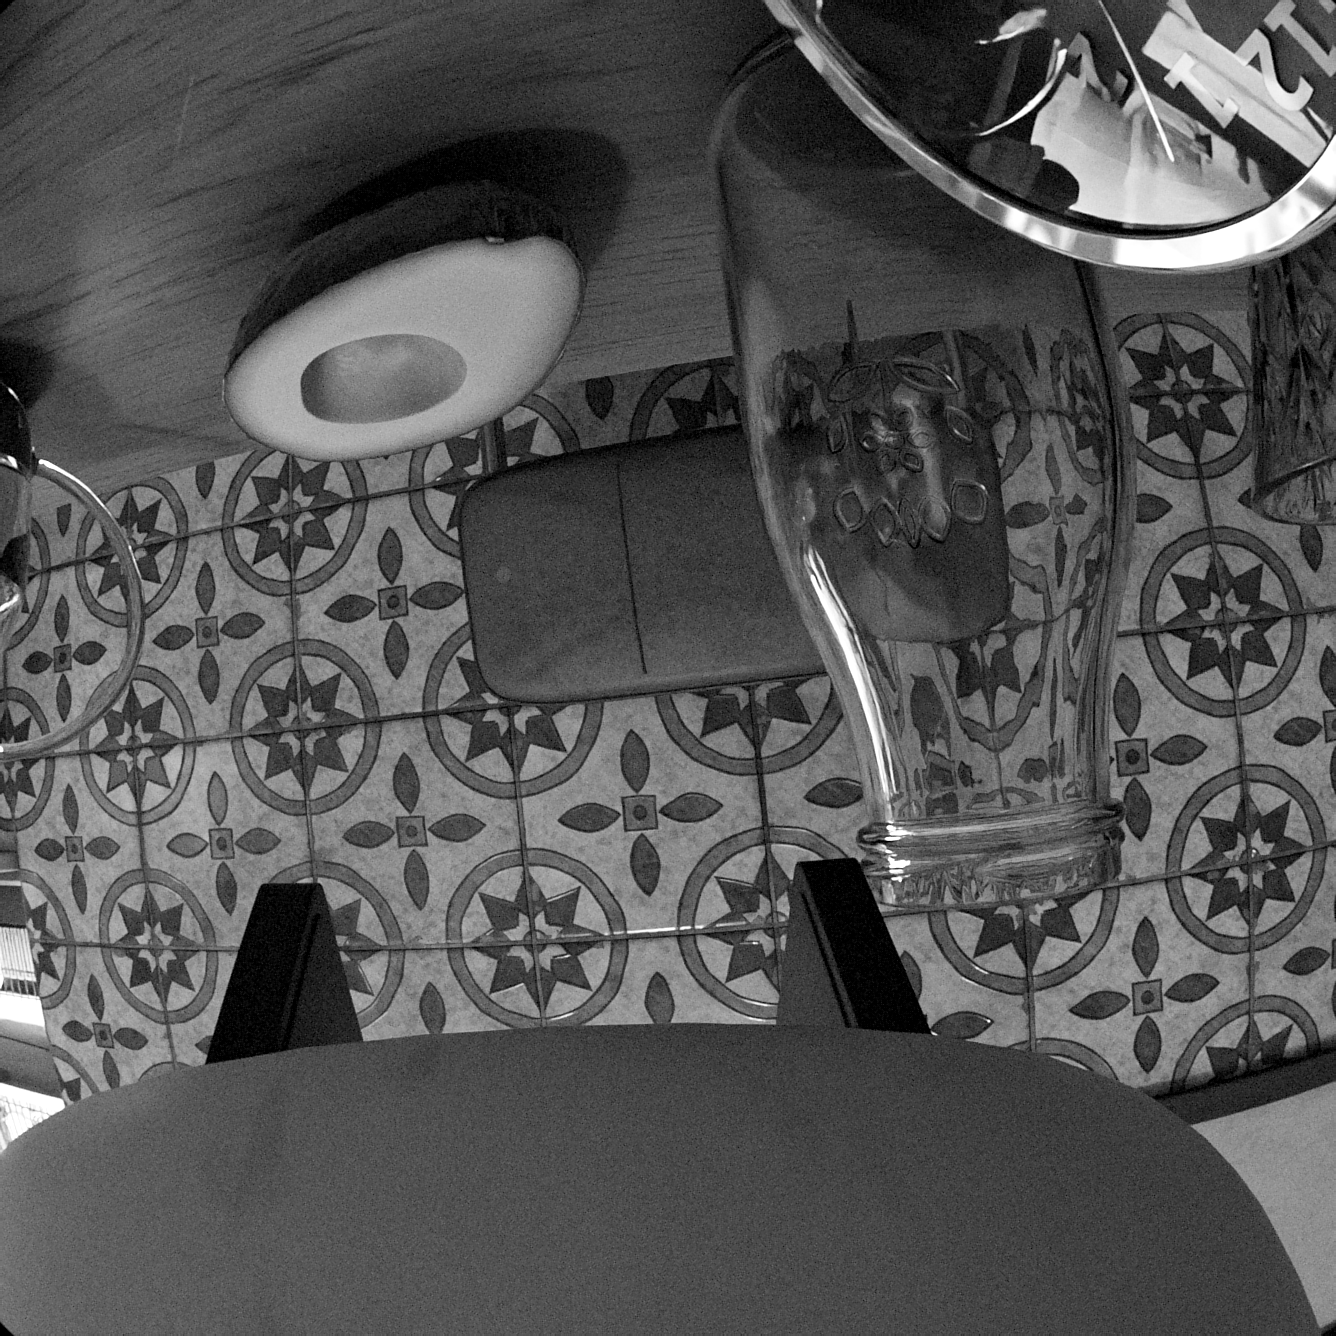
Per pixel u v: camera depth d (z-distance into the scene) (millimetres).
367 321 170
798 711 776
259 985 54
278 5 116
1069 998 724
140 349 224
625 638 631
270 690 849
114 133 135
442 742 819
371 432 218
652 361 285
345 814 829
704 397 806
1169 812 723
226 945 839
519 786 806
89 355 219
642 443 635
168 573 877
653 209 200
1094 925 726
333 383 207
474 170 177
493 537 649
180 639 869
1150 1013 712
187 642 867
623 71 151
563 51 143
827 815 766
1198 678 727
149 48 115
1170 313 749
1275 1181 673
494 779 810
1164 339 749
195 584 871
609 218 202
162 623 874
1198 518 735
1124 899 724
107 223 163
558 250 159
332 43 129
